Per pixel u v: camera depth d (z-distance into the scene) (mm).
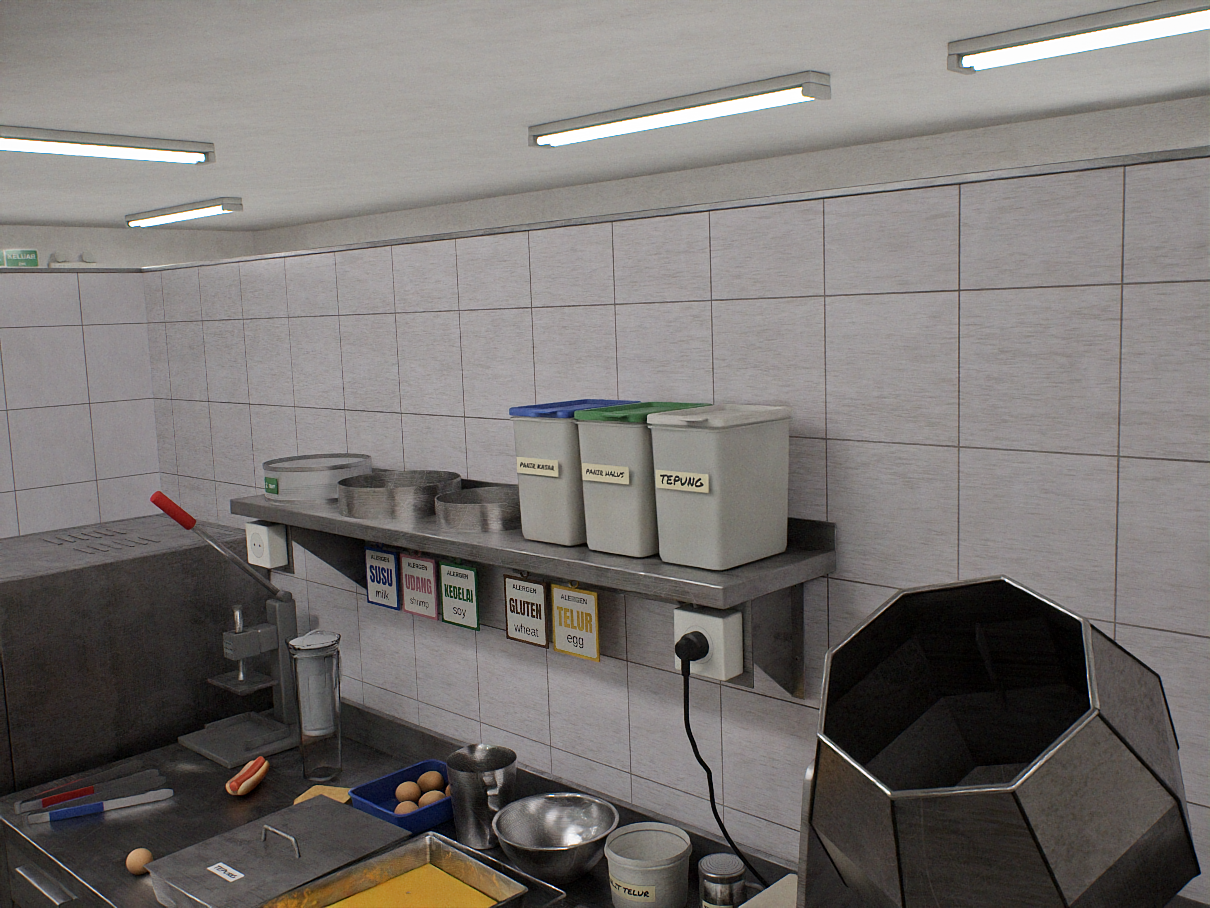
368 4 2474
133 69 3018
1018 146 4510
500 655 2173
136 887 1886
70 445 2915
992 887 968
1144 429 1316
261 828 1947
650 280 1806
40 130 3847
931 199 1463
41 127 3834
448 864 1799
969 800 952
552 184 6100
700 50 3033
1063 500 1390
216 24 2594
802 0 2568
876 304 1535
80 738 2427
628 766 1967
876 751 1279
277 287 2569
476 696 2239
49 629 2367
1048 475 1400
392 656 2423
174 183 5476
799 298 1618
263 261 2597
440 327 2183
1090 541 1373
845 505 1605
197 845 1892
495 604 2165
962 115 4274
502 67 3155
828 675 1109
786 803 1739
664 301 1791
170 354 2964
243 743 2422
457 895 1728
